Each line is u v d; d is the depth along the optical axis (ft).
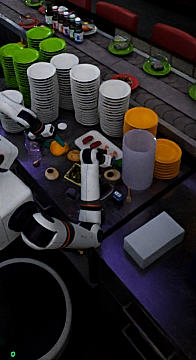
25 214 4.052
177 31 9.462
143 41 9.852
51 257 7.747
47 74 6.427
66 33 8.472
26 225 4.002
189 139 5.735
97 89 6.371
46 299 6.375
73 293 7.143
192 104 6.338
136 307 4.756
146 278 4.667
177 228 4.876
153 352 4.978
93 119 6.722
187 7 14.726
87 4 11.725
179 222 5.206
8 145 3.923
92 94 6.815
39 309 6.267
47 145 5.441
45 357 5.719
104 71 7.370
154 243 4.751
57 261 7.667
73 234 4.254
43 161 6.346
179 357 4.298
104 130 6.557
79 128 6.873
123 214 5.397
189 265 4.734
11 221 4.054
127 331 5.536
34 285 6.580
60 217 5.810
